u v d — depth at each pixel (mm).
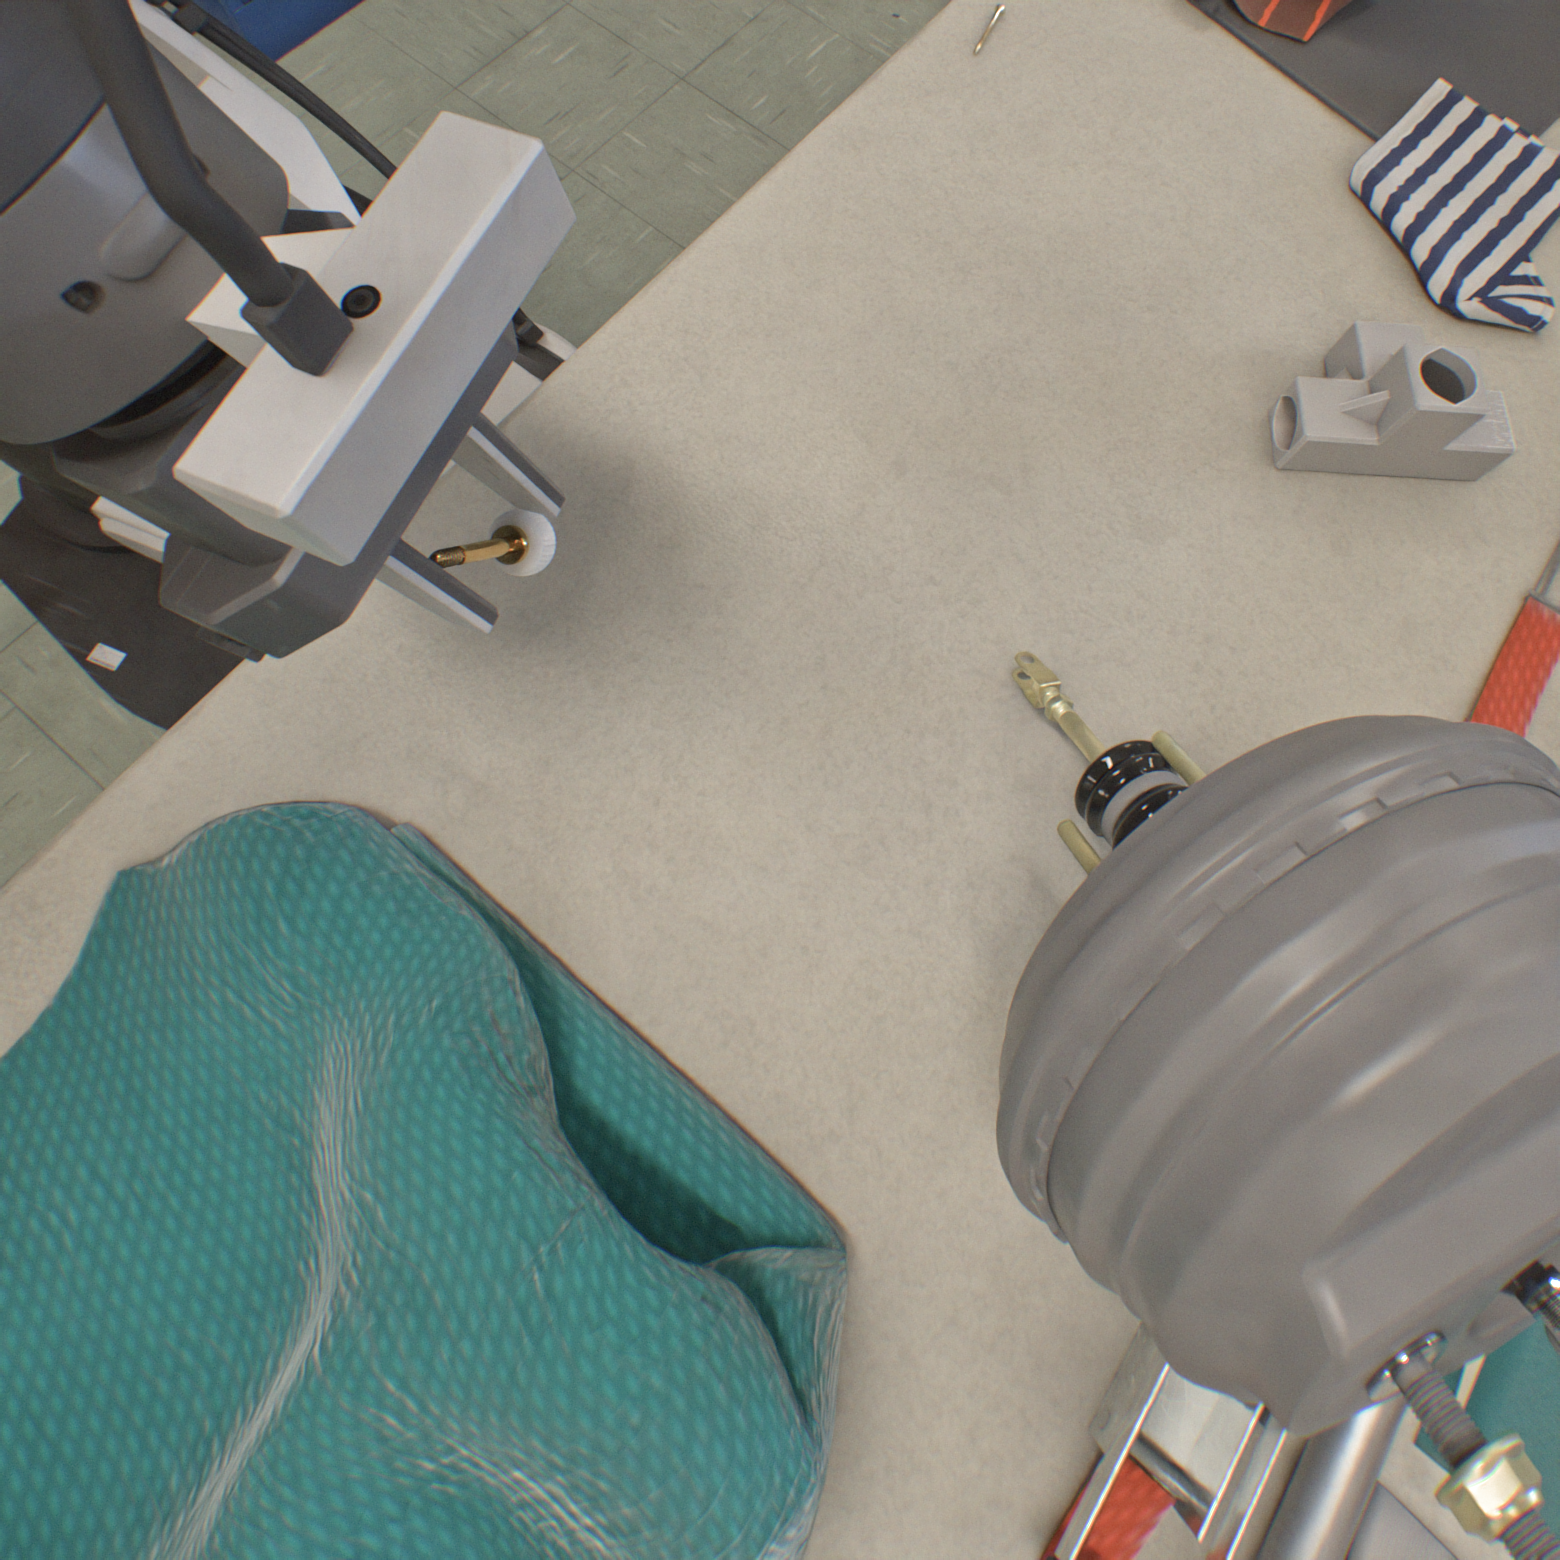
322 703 464
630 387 539
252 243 166
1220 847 279
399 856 415
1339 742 304
